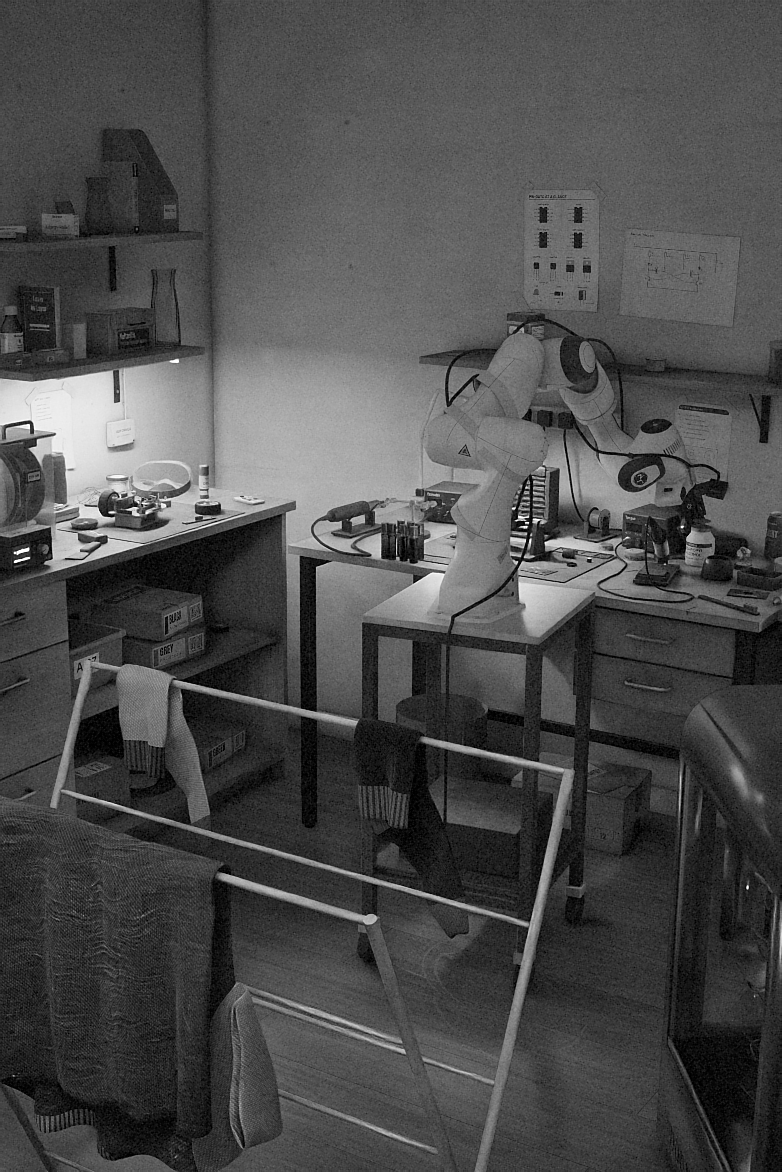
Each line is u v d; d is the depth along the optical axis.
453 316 4.340
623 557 3.918
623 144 3.978
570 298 4.143
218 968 1.587
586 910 3.764
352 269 4.479
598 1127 2.926
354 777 4.547
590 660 3.542
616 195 4.017
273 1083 1.615
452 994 3.387
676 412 4.055
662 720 4.264
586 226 4.077
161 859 1.561
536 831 3.314
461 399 4.064
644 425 3.779
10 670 3.546
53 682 3.665
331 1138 2.889
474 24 4.122
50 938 1.658
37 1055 1.733
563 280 4.142
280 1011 1.929
